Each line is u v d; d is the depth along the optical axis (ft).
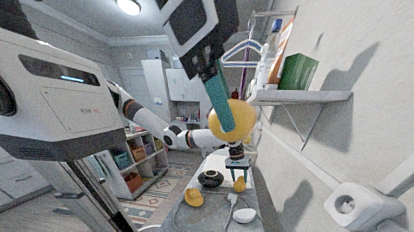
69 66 1.049
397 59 0.684
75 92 1.097
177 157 11.255
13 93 0.791
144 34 8.663
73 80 1.078
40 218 4.920
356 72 0.922
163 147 7.825
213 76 0.433
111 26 7.909
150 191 6.677
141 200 6.027
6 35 0.742
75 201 1.743
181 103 11.295
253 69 9.055
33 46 0.846
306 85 1.267
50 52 0.929
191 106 11.289
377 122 0.739
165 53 9.434
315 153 1.254
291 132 1.858
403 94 0.639
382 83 0.741
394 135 0.652
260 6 5.909
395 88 0.675
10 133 0.954
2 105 0.784
